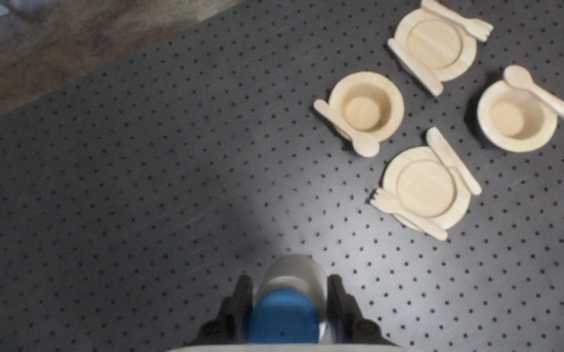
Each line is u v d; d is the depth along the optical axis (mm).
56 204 424
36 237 417
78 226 418
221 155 429
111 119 441
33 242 416
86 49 1315
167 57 454
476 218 406
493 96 401
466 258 399
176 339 392
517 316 386
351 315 121
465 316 388
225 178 423
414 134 426
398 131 428
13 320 401
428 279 396
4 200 428
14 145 439
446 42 441
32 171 432
